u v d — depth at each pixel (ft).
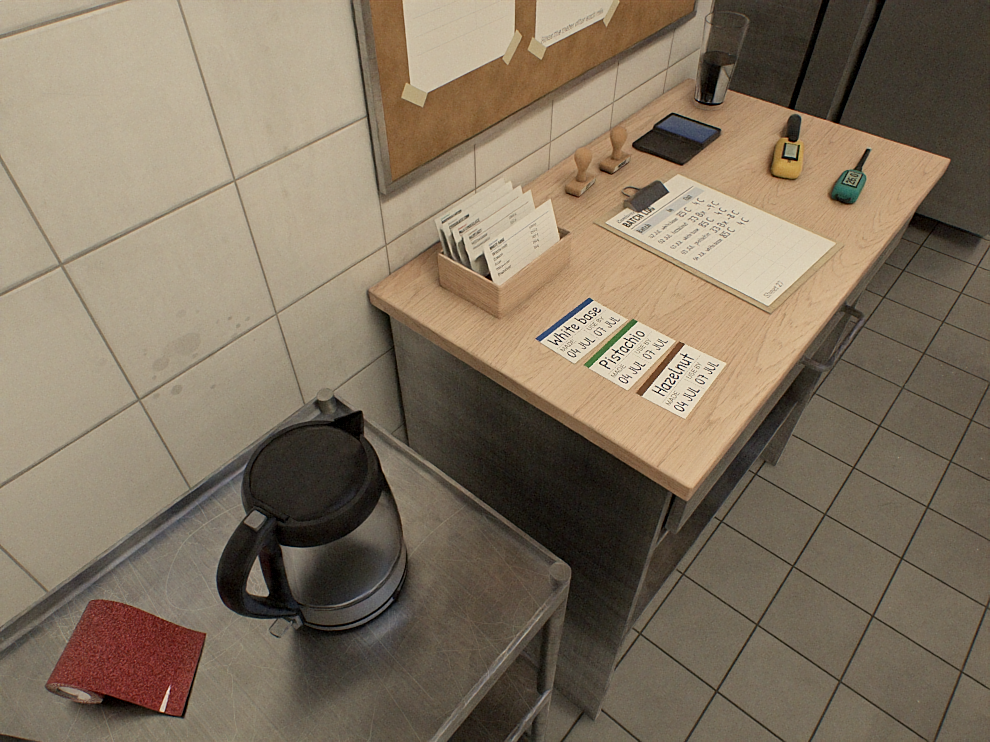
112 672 2.321
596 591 3.735
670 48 4.597
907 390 7.054
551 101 3.840
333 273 3.169
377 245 3.308
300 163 2.730
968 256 8.560
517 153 3.829
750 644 5.292
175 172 2.348
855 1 7.564
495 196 3.355
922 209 8.457
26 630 2.560
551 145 4.054
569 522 3.497
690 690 5.065
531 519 3.767
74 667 2.284
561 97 3.896
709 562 5.764
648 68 4.499
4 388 2.253
